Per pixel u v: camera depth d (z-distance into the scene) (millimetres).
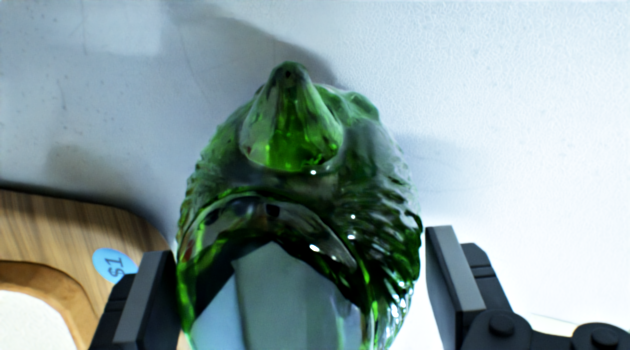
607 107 173
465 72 177
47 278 241
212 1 185
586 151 182
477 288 147
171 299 169
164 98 209
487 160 192
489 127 185
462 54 175
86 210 235
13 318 249
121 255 231
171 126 215
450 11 169
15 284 238
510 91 177
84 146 231
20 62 216
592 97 172
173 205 236
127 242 227
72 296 242
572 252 203
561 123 179
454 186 200
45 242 238
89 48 205
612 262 201
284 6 180
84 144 230
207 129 212
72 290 243
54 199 240
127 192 239
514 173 192
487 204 201
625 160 180
